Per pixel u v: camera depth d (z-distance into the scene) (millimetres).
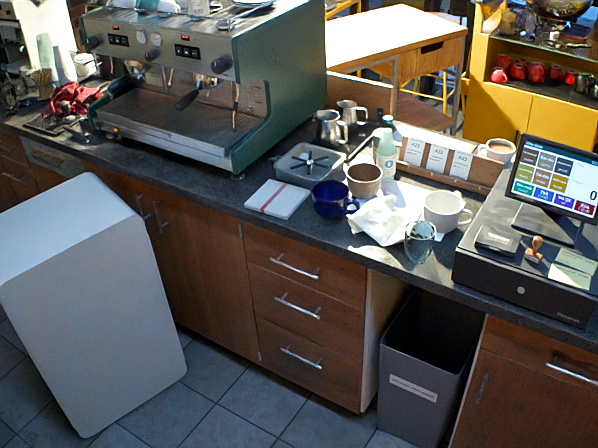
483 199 1670
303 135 2019
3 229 1764
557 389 1408
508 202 1472
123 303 1925
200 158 1800
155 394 2264
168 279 2267
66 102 2171
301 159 1818
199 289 2167
